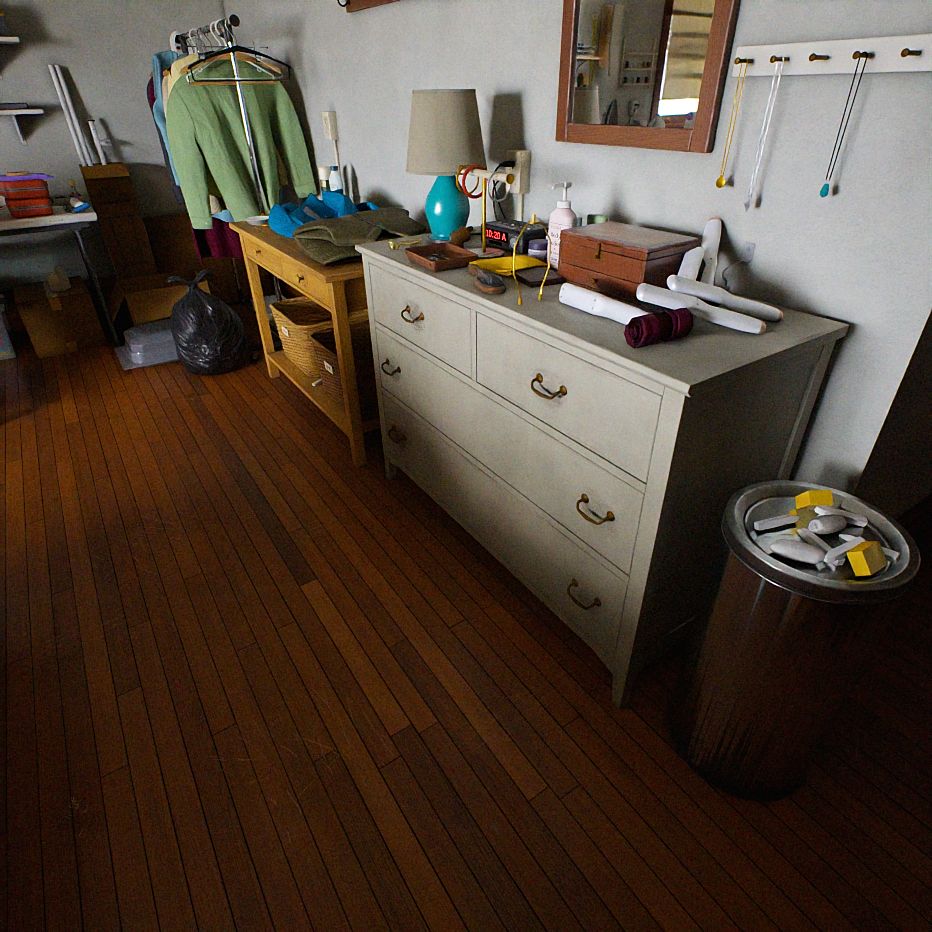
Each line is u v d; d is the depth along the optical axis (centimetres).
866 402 118.7
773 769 115.8
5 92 315.6
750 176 123.9
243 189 291.6
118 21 328.0
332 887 109.9
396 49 216.4
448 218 173.5
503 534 161.5
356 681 148.1
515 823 119.0
